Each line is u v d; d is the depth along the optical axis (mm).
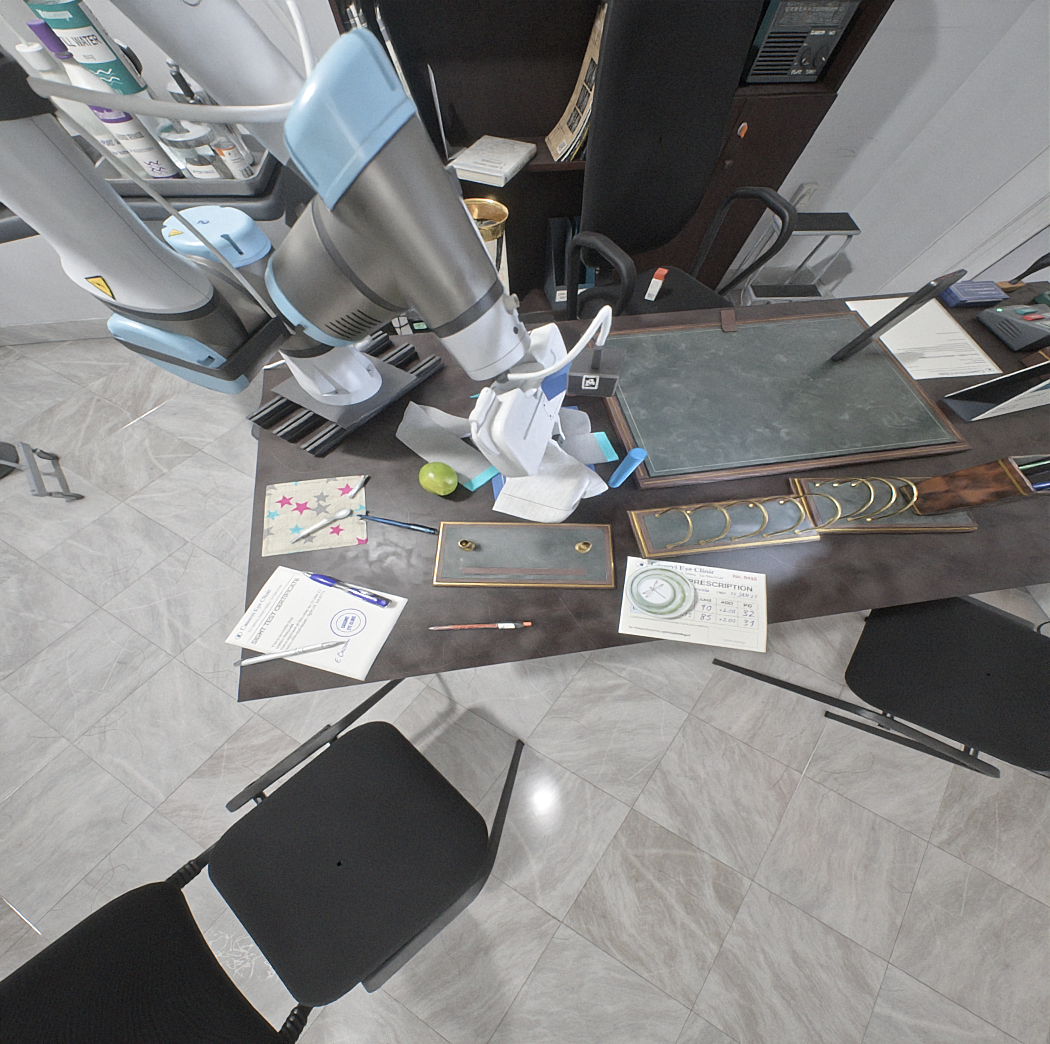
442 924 499
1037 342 512
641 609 355
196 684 997
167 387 1406
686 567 396
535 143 1002
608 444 455
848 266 1452
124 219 186
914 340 541
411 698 992
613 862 860
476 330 181
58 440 1302
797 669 1036
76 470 1255
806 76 884
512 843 871
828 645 1064
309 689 343
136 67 526
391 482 432
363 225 134
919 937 817
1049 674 606
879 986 785
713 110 654
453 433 445
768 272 1628
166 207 192
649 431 449
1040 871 866
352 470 438
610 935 810
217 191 556
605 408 481
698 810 903
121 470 1258
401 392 477
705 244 902
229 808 554
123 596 1088
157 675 1004
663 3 504
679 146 688
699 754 950
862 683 630
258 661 343
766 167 1031
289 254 164
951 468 452
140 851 855
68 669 1007
